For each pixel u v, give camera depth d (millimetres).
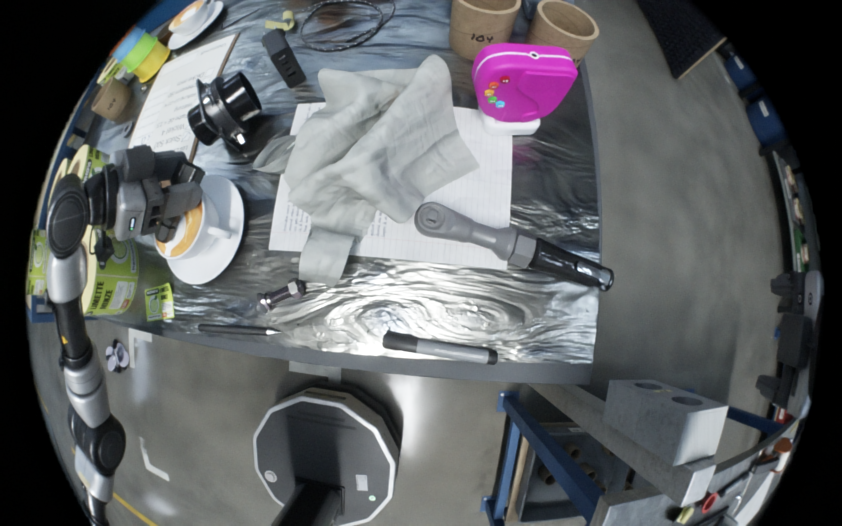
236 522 1236
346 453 973
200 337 387
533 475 1056
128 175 199
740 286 1236
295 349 387
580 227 386
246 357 1236
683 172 1236
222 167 386
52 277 139
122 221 207
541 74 262
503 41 345
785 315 108
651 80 1236
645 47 1236
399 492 1236
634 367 1236
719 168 1236
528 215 386
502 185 386
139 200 213
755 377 1236
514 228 354
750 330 1236
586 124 386
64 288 158
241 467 1236
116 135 386
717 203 1236
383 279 386
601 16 1236
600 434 383
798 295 100
